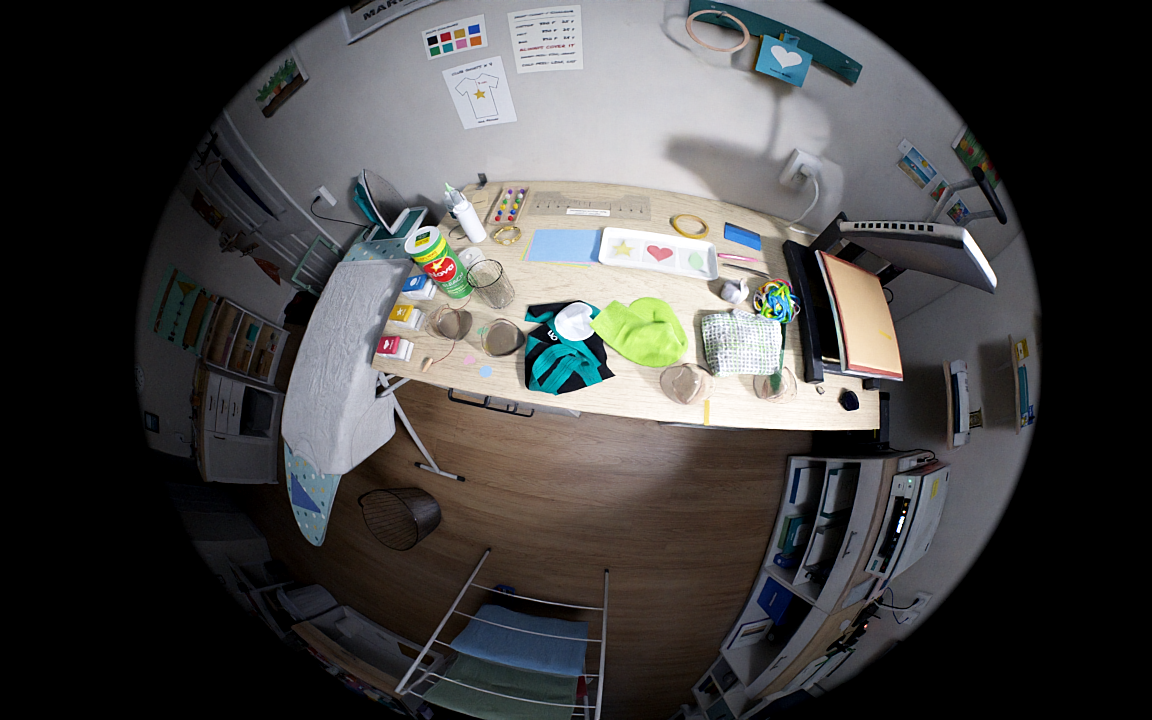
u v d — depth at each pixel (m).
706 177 0.570
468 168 0.626
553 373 0.469
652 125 0.449
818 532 0.708
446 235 0.606
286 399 0.491
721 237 0.585
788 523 0.961
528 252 0.570
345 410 0.486
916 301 0.665
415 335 0.512
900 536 0.300
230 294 0.880
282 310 1.546
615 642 0.817
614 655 0.762
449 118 0.437
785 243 0.553
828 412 0.434
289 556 0.799
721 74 0.265
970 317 0.341
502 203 0.632
